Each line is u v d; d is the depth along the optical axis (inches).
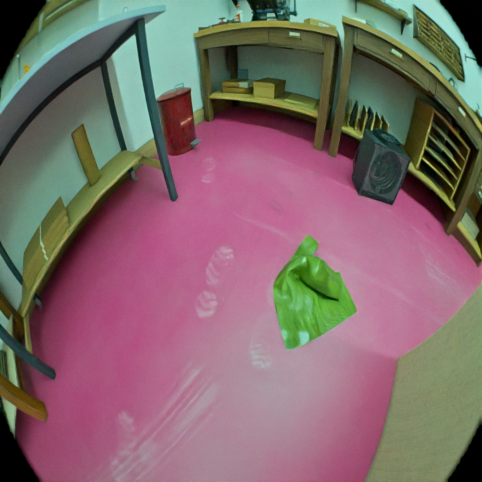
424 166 32.44
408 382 11.72
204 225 31.37
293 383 17.59
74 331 19.50
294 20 38.93
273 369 18.69
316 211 32.52
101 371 17.05
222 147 47.93
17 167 10.30
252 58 56.97
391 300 21.50
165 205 35.11
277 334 20.98
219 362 19.35
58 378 13.89
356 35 21.10
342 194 35.52
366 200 34.63
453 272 21.31
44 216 21.65
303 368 18.42
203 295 24.20
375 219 31.29
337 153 46.60
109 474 8.49
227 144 48.89
